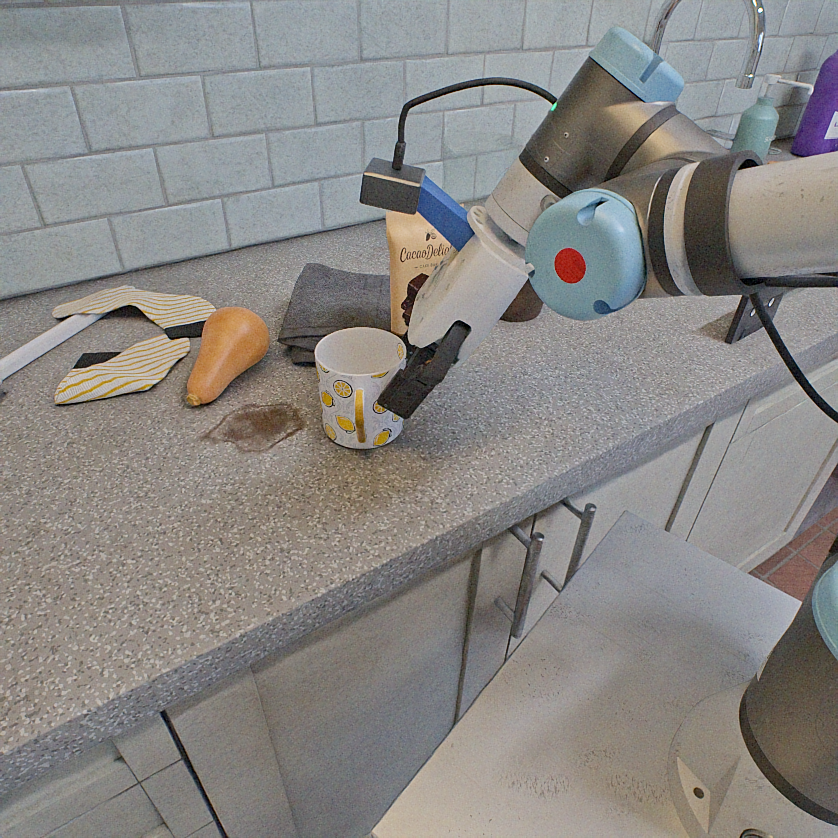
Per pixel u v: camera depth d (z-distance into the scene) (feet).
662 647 1.580
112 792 1.606
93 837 1.711
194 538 1.555
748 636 1.611
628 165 1.245
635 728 1.412
